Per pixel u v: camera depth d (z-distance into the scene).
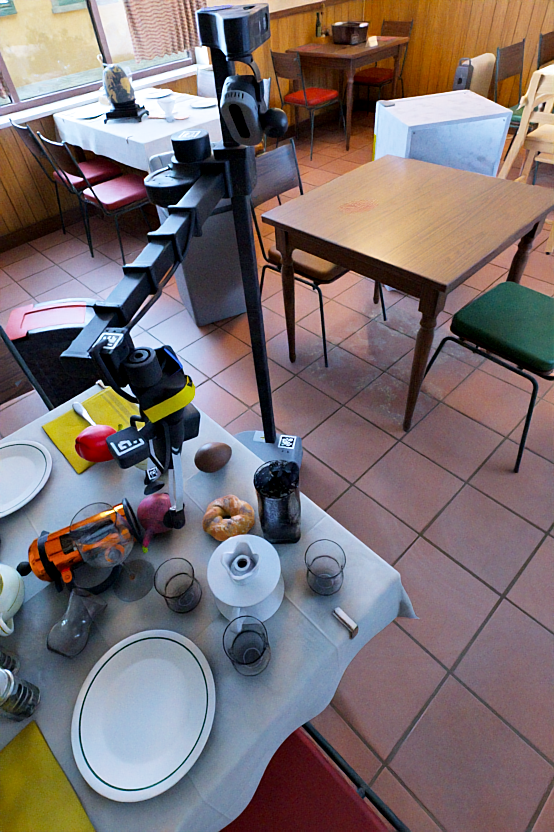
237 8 0.802
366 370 2.177
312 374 2.189
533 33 3.744
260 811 0.768
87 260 3.227
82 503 0.886
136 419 0.645
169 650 0.676
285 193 3.752
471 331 1.620
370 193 1.788
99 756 0.594
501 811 1.074
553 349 1.495
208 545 0.801
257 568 0.654
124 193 2.812
